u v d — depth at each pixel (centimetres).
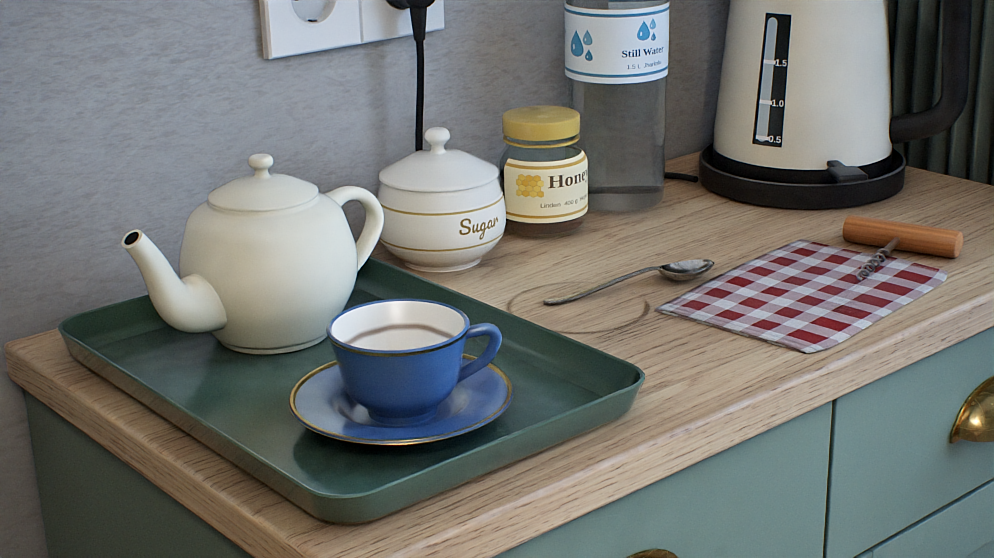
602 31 118.4
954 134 135.0
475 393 86.6
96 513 97.4
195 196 109.8
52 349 99.1
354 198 101.9
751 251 114.5
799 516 97.9
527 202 117.1
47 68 99.8
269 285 92.5
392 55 118.3
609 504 84.6
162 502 88.4
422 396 82.9
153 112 105.7
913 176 132.6
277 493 79.3
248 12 108.7
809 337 97.4
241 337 95.1
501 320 97.2
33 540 108.4
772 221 121.4
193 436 85.2
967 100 134.1
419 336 88.5
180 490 83.4
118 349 98.0
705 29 141.8
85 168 103.4
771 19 121.9
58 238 103.5
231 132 110.4
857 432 99.9
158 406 87.2
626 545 86.6
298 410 84.5
